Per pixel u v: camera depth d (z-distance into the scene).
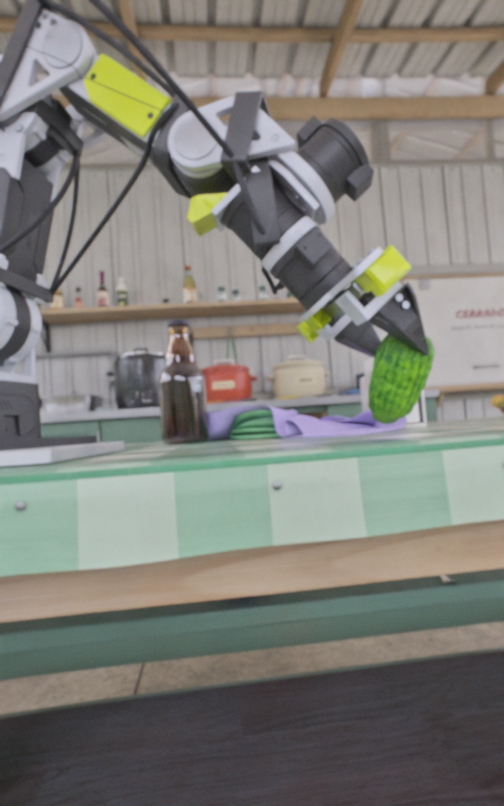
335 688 0.517
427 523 0.286
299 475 0.284
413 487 0.289
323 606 0.786
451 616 0.930
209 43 2.613
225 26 2.466
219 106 0.350
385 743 0.425
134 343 2.701
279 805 0.366
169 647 0.877
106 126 0.415
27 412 0.423
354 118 2.885
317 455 0.288
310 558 0.351
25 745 0.461
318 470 0.285
